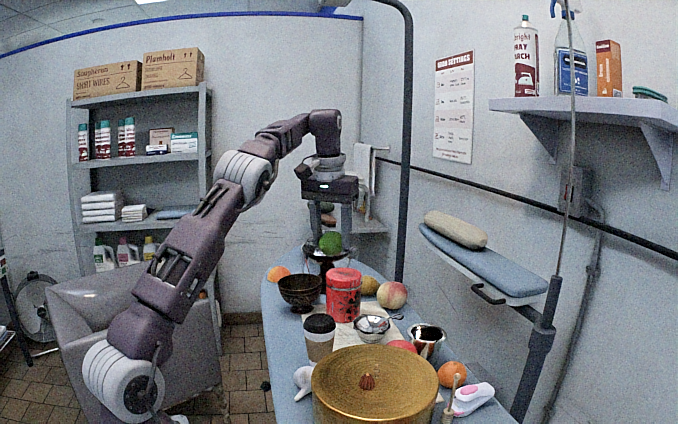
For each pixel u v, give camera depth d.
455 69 1.289
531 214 0.975
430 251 1.617
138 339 0.355
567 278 0.838
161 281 0.403
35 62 1.736
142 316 0.377
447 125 1.396
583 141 0.754
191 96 2.057
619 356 0.648
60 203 2.089
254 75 2.259
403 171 1.282
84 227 1.830
